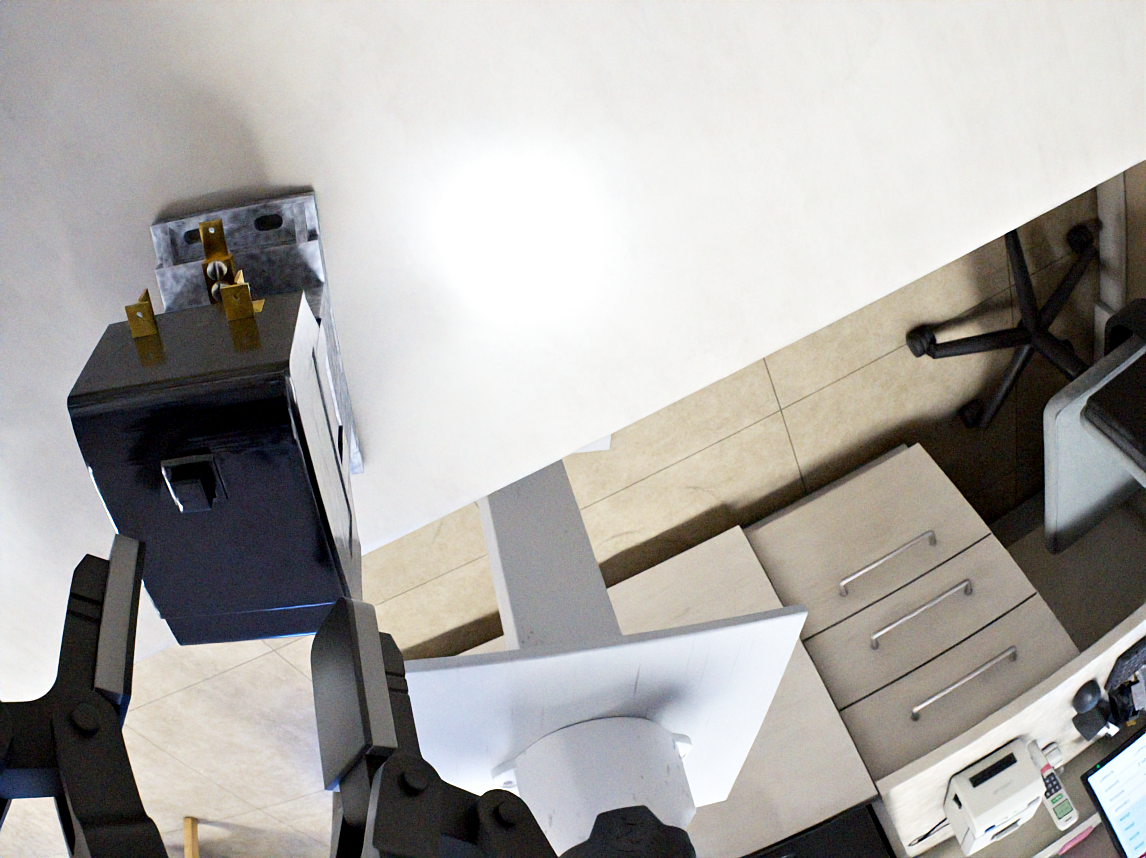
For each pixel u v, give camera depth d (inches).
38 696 11.68
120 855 2.99
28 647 10.90
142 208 7.53
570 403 10.32
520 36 7.45
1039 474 72.15
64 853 82.69
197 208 7.72
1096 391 36.81
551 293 9.33
